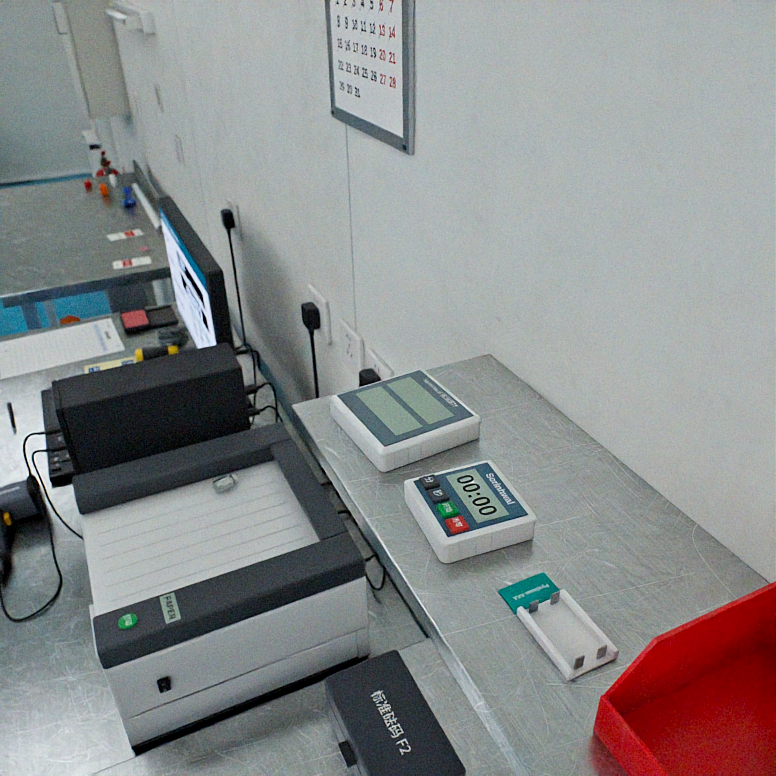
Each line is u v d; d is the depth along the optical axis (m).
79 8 2.940
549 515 0.541
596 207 0.549
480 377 0.713
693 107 0.445
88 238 2.440
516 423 0.644
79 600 1.152
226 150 1.652
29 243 2.411
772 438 0.451
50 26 5.569
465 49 0.660
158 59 2.202
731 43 0.411
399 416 0.616
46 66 5.683
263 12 1.167
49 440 1.502
